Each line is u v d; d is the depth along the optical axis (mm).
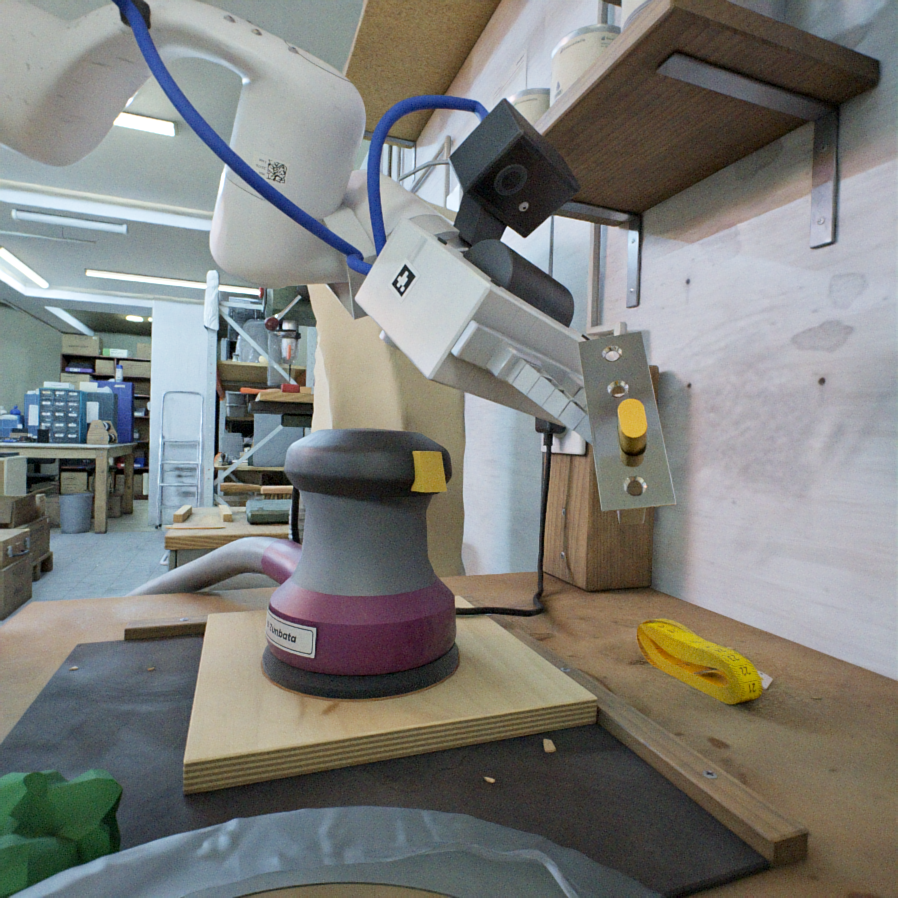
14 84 314
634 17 412
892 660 412
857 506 438
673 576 620
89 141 367
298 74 313
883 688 381
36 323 7869
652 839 223
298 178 338
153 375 5913
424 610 323
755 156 533
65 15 1936
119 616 482
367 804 239
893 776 278
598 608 547
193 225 3593
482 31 1157
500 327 274
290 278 378
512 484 988
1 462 3875
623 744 293
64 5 1890
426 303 279
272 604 333
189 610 504
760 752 296
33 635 432
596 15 750
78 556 4389
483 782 257
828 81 426
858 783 271
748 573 529
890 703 359
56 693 331
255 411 1396
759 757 292
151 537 5257
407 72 1292
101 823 176
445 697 308
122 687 341
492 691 317
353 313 382
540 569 621
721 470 562
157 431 5938
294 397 1319
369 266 333
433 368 269
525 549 938
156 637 425
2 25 311
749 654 437
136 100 2423
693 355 600
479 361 274
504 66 1058
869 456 430
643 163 559
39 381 7897
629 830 228
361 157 2343
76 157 369
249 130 329
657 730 292
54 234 4134
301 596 322
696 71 413
